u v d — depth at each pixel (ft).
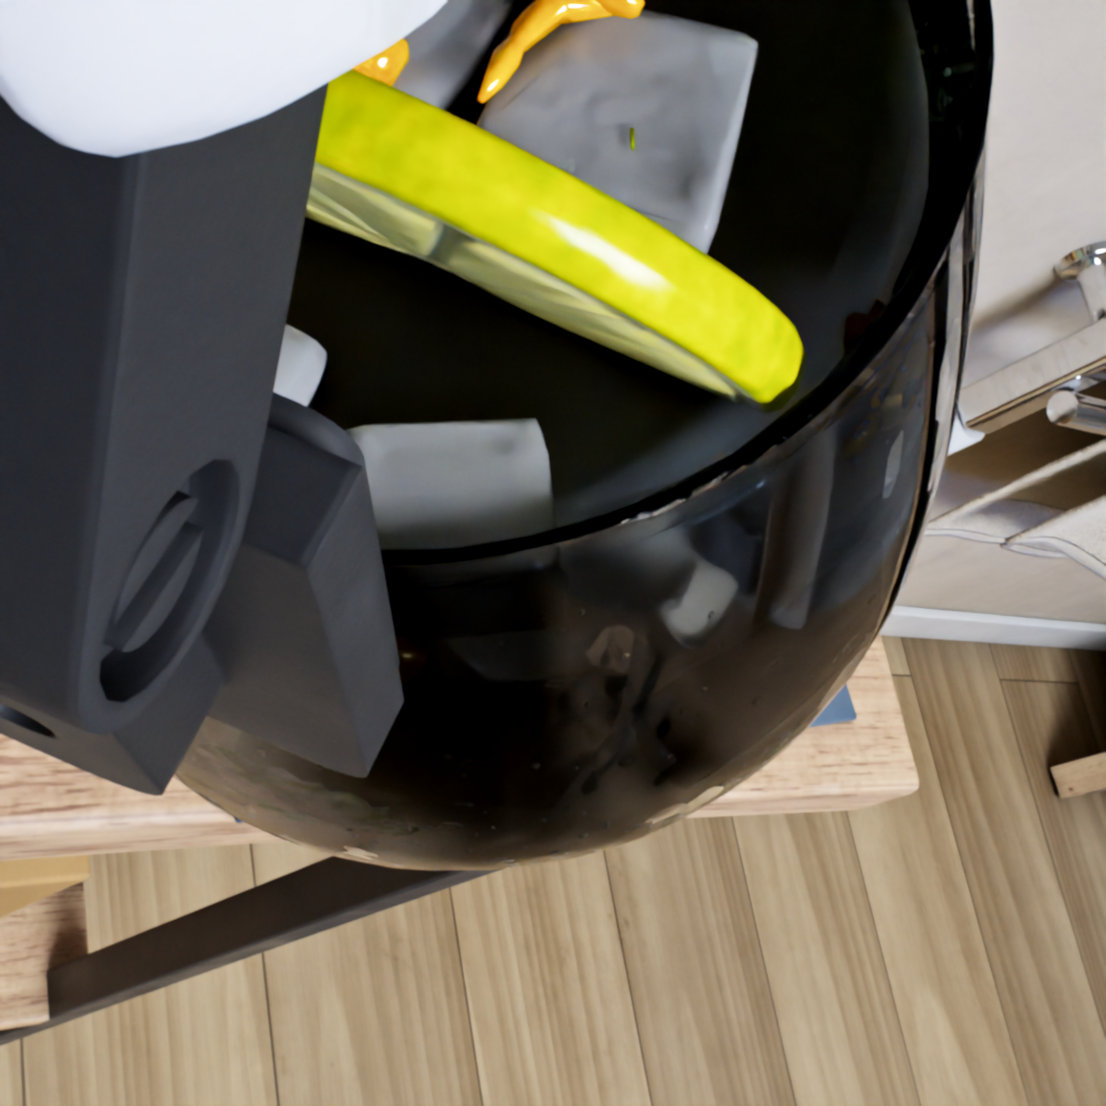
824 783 1.607
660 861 5.012
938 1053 5.569
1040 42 2.583
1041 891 6.331
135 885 3.836
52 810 1.064
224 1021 3.866
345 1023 4.078
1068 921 6.378
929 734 6.219
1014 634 6.662
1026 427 4.334
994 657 6.727
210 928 2.457
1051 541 4.084
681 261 0.283
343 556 0.228
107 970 2.673
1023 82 2.684
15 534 0.165
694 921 5.018
